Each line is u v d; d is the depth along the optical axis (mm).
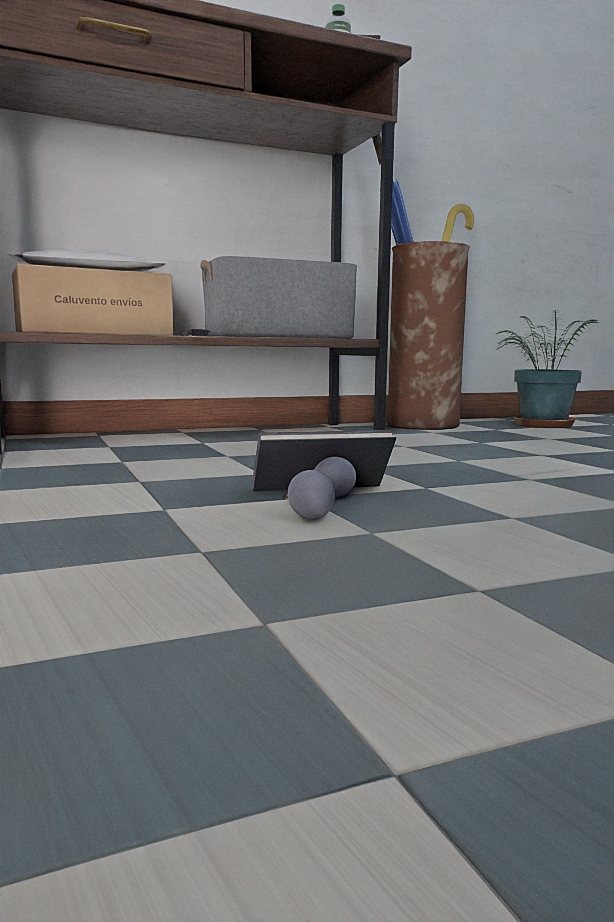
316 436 959
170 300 1454
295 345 1531
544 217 2117
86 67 1273
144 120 1540
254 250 1777
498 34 1953
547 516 877
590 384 2300
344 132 1602
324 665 457
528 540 764
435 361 1779
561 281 2182
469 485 1072
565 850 294
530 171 2069
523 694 423
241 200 1743
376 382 1634
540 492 1025
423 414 1804
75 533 775
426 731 380
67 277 1359
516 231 2085
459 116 1947
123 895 267
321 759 354
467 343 2081
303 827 305
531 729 384
